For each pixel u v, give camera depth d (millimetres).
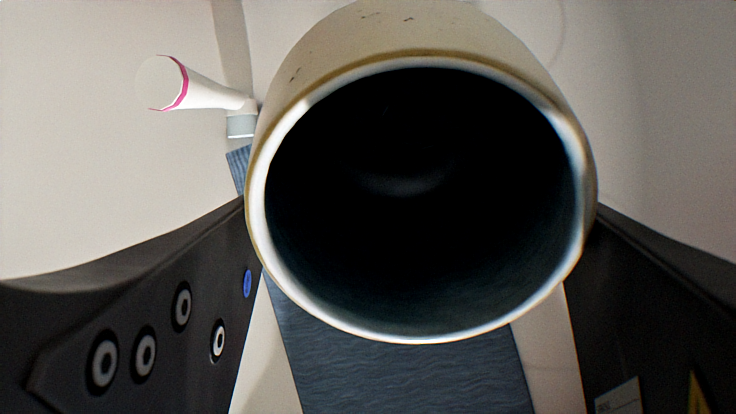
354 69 97
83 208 295
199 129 263
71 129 299
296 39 241
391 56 94
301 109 102
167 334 92
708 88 170
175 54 269
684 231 174
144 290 84
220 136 258
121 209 284
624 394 82
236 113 240
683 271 68
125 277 83
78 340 69
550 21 195
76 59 297
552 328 194
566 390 192
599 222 94
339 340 230
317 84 100
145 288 84
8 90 320
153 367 88
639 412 76
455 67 92
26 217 314
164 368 92
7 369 59
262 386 249
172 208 270
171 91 188
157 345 89
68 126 300
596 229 96
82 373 70
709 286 62
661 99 178
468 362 206
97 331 73
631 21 182
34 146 311
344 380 229
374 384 223
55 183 304
